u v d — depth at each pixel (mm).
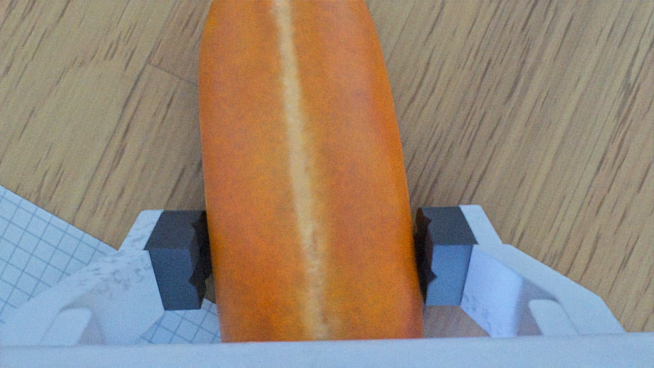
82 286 81
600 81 124
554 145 123
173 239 95
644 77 124
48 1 124
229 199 93
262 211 91
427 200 123
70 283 82
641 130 123
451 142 123
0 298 121
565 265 122
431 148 123
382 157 96
